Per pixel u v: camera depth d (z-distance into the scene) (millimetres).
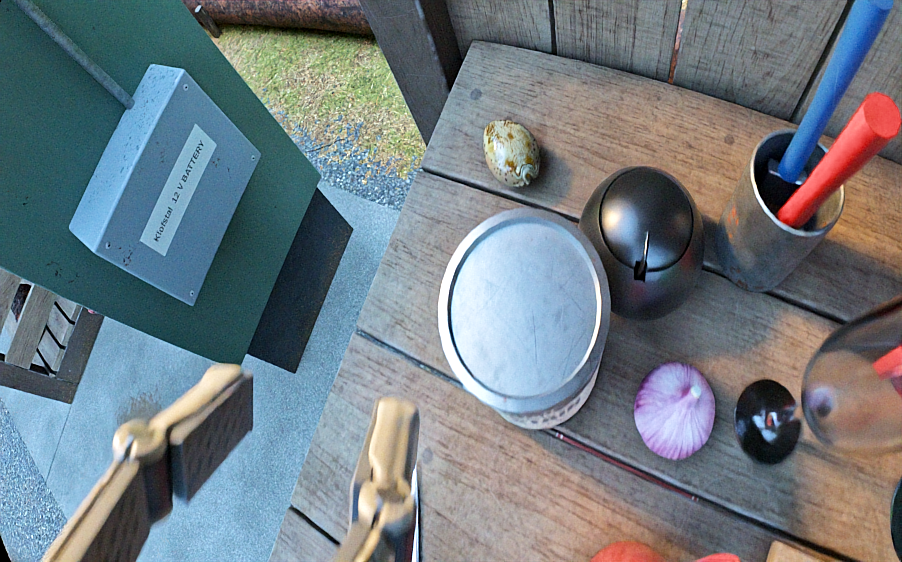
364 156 1617
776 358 323
